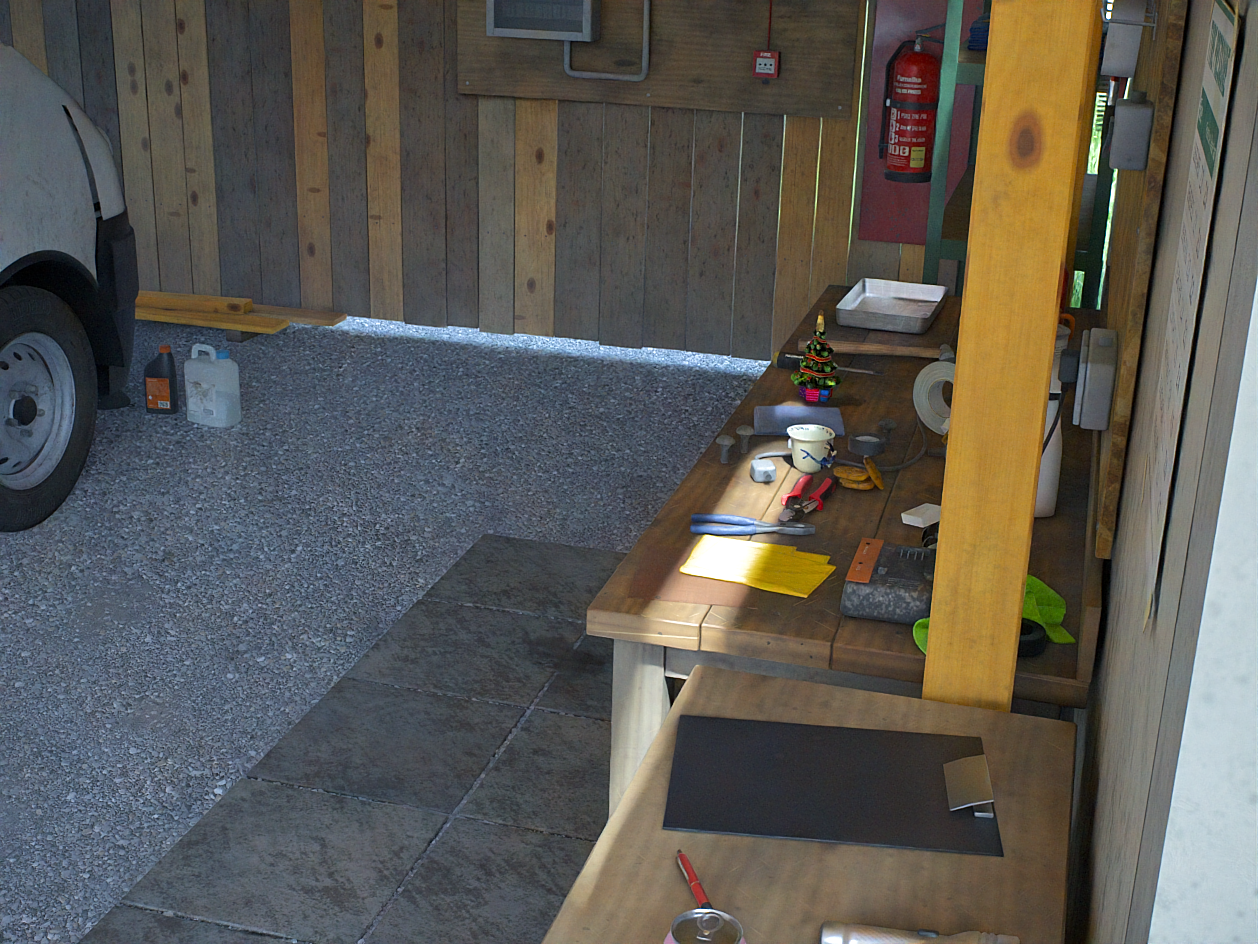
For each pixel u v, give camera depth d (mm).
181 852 3174
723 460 2690
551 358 6429
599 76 6066
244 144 6604
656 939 1426
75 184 4623
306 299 6757
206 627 4112
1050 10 1626
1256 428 820
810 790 1659
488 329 6577
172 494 4978
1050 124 1661
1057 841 1590
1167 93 1827
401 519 4817
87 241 4720
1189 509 1022
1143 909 987
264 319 6565
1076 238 3742
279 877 3107
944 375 2828
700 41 5950
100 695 3770
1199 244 1138
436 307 6607
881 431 2872
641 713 2216
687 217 6201
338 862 3159
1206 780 888
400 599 4306
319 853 3185
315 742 3584
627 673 2202
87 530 4682
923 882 1519
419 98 6337
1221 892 907
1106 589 2147
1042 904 1491
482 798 3390
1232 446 826
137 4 6531
